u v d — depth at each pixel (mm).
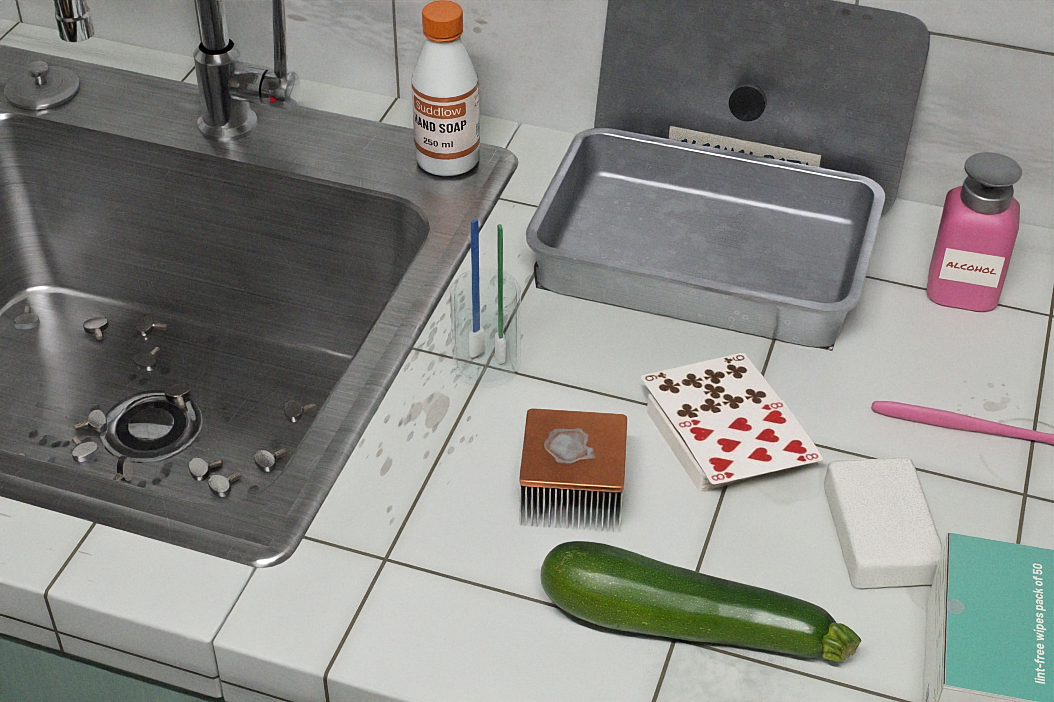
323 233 1406
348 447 1136
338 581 1051
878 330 1236
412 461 1131
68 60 1505
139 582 1049
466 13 1388
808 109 1311
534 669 1000
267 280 1463
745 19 1294
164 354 1490
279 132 1423
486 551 1070
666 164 1342
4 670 1147
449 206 1345
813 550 1073
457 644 1014
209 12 1341
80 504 1094
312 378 1468
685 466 1124
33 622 1071
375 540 1077
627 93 1355
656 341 1226
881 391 1186
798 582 1052
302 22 1453
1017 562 976
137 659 1058
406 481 1117
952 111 1295
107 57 1516
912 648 1014
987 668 917
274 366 1479
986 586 962
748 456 1110
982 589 960
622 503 1103
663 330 1235
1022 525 1090
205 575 1054
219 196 1420
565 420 1099
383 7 1412
